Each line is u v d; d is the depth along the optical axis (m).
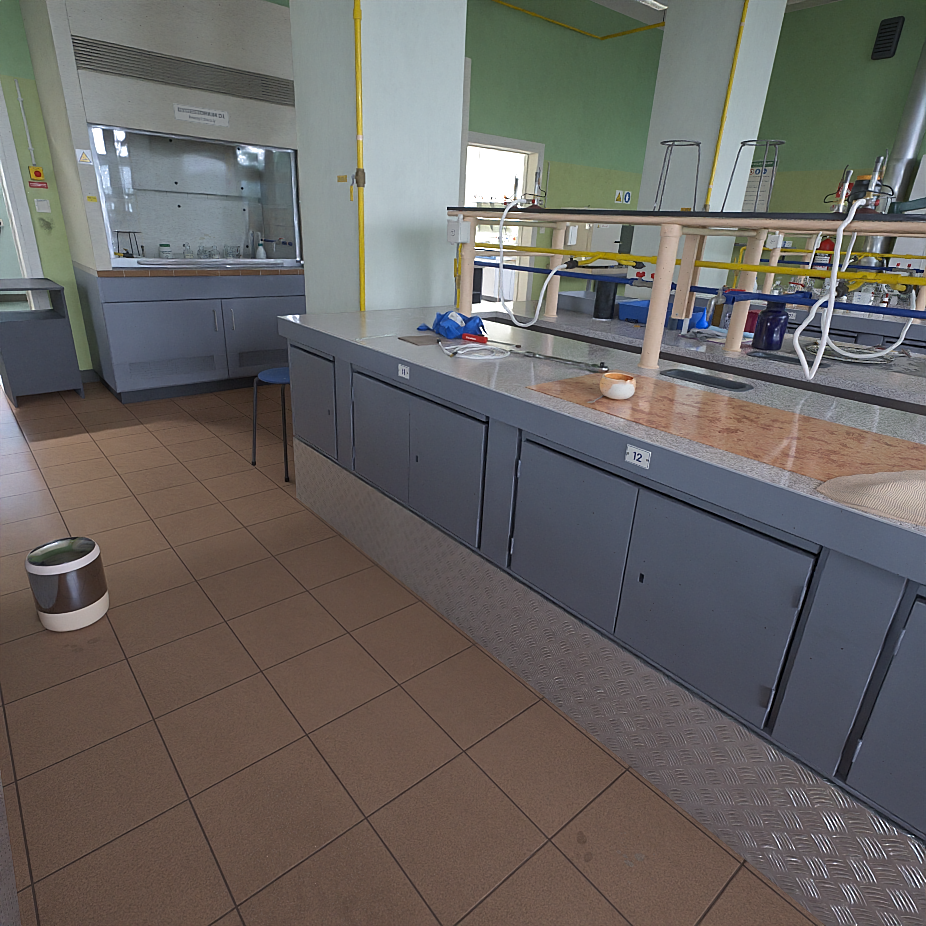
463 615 1.998
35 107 3.939
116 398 4.262
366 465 2.301
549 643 1.691
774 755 1.227
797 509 1.064
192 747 1.541
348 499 2.481
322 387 2.452
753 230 2.143
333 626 2.012
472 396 1.688
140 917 1.177
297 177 4.387
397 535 2.228
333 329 2.346
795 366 2.075
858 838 1.132
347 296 2.984
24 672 1.763
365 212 2.768
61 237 4.230
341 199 2.842
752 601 1.193
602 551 1.467
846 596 1.056
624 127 7.570
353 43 2.521
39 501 2.757
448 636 1.991
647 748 1.489
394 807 1.409
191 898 1.211
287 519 2.700
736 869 1.316
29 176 4.023
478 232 11.154
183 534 2.536
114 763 1.490
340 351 2.222
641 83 7.519
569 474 1.498
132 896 1.211
